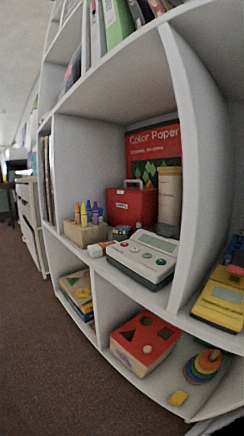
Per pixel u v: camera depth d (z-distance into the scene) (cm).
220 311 11.1
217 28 7.4
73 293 54.7
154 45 14.4
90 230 36.1
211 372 14.9
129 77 24.0
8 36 94.3
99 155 50.8
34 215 75.8
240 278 13.5
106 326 34.6
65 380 24.6
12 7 53.7
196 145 11.6
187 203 13.2
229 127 25.2
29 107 258.7
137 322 35.9
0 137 505.5
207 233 15.6
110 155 53.5
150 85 26.4
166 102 33.8
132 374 24.8
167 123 40.4
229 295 12.1
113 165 54.7
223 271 16.2
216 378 14.2
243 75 14.3
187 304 15.8
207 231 15.5
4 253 111.5
